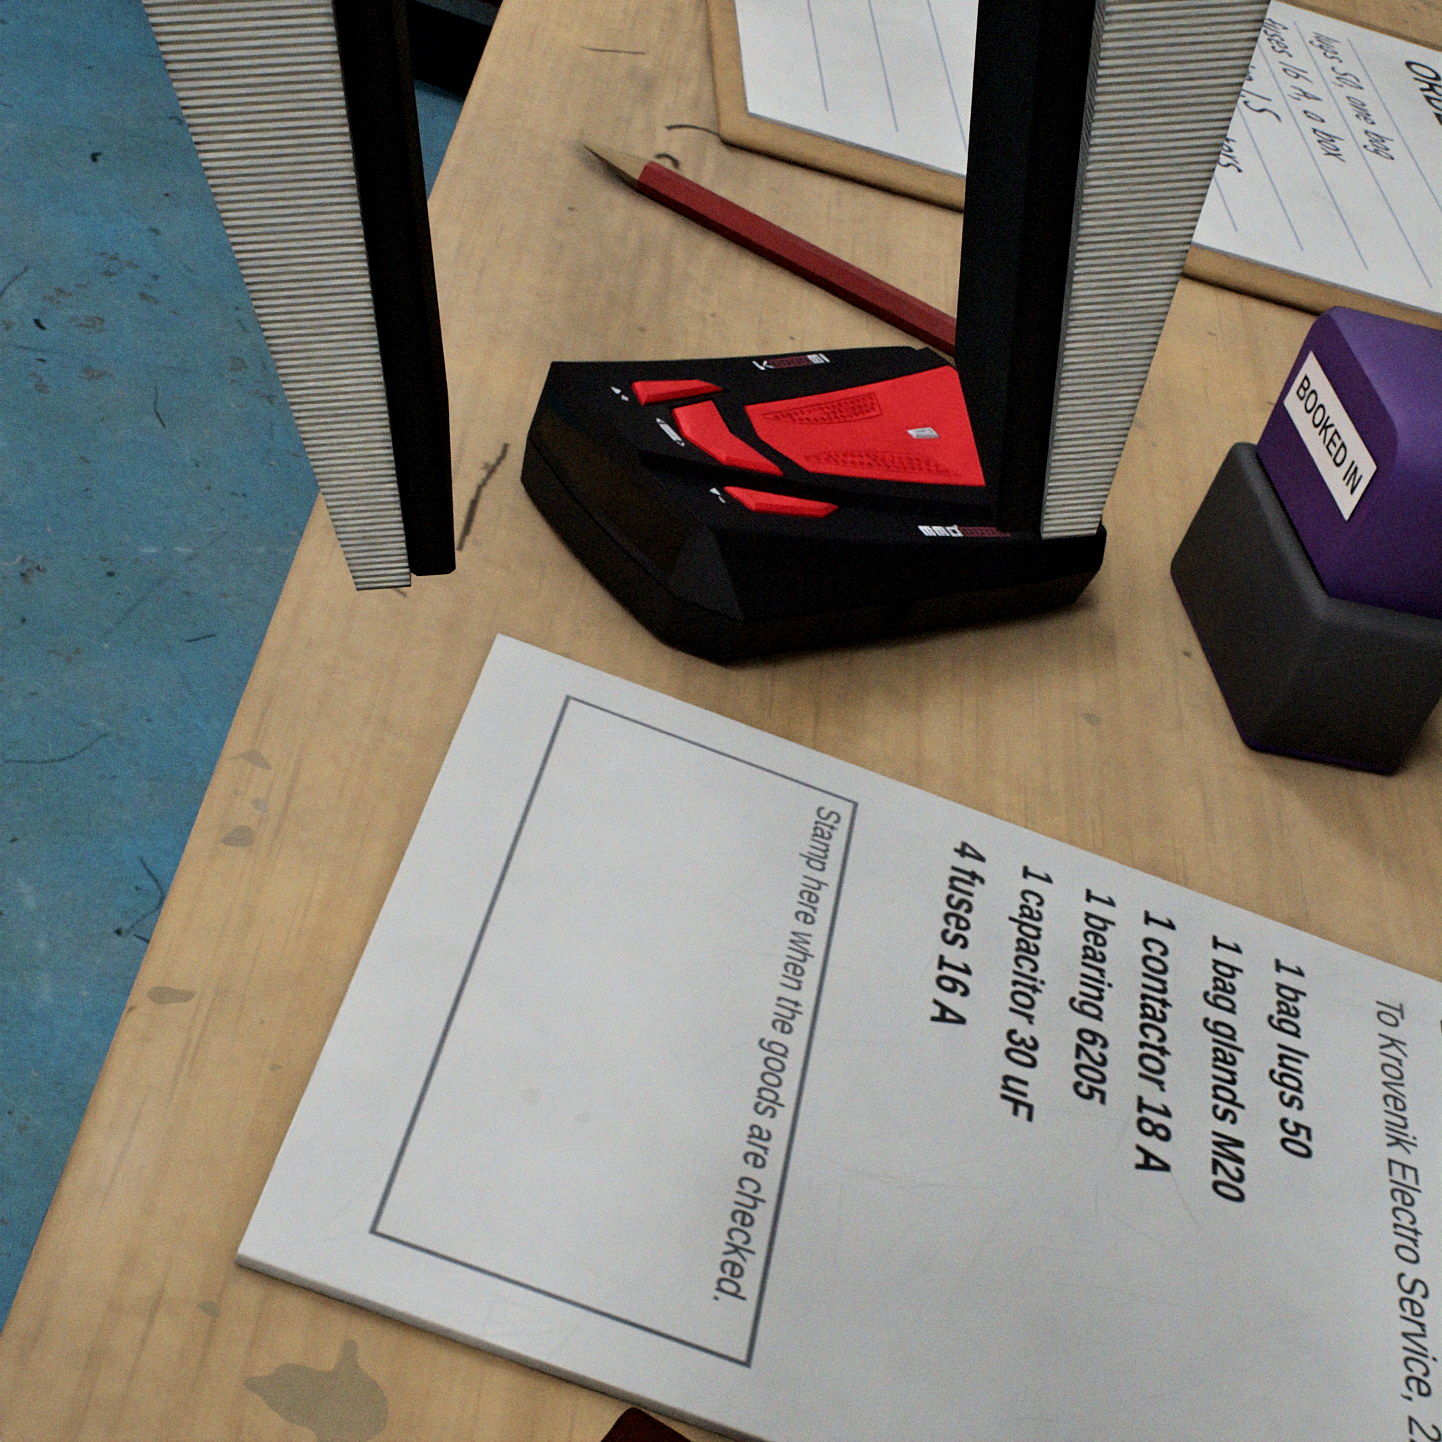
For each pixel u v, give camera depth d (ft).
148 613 5.949
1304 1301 1.287
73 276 6.928
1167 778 1.617
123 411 6.528
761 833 1.432
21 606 5.823
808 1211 1.224
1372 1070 1.446
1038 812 1.545
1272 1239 1.314
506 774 1.399
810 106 2.187
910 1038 1.341
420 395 0.361
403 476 0.372
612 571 1.558
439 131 8.268
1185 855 1.560
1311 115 2.562
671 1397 1.115
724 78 2.184
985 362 0.389
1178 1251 1.285
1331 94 2.628
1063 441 0.376
